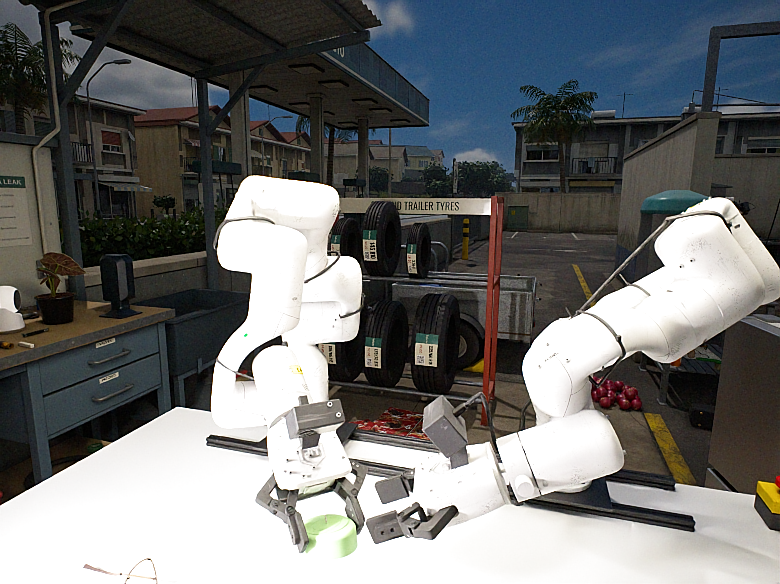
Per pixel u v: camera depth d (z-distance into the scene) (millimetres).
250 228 781
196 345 2549
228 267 799
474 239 17269
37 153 2217
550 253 13701
